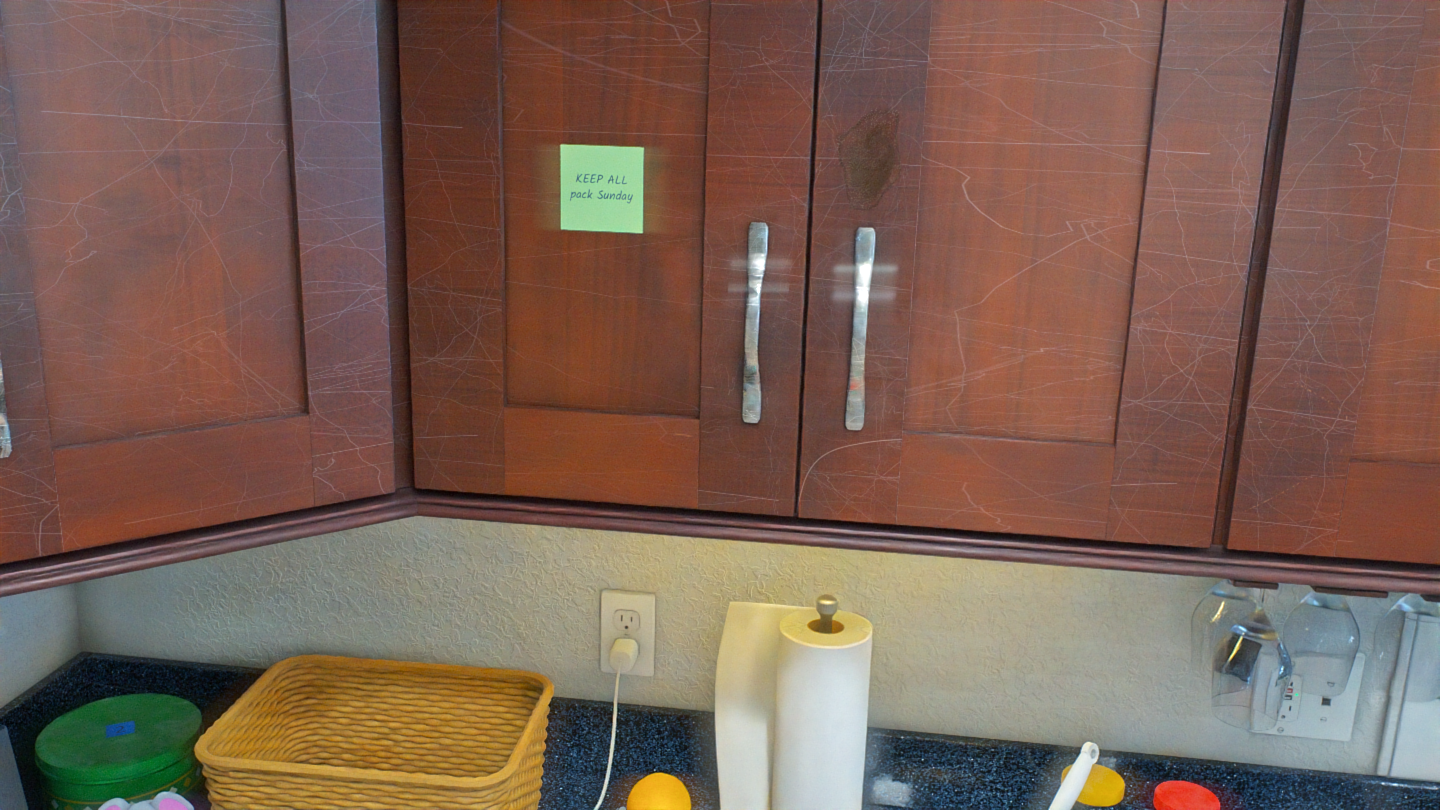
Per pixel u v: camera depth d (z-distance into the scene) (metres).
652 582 1.578
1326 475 1.103
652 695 1.619
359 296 1.154
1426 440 1.093
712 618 1.579
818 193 1.104
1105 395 1.123
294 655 1.681
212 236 1.074
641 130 1.122
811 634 1.392
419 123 1.139
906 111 1.076
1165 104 1.045
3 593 1.026
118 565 1.077
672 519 1.202
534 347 1.189
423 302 1.183
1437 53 1.015
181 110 1.037
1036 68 1.061
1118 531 1.143
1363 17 1.007
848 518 1.176
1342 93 1.023
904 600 1.536
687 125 1.115
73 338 1.027
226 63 1.049
